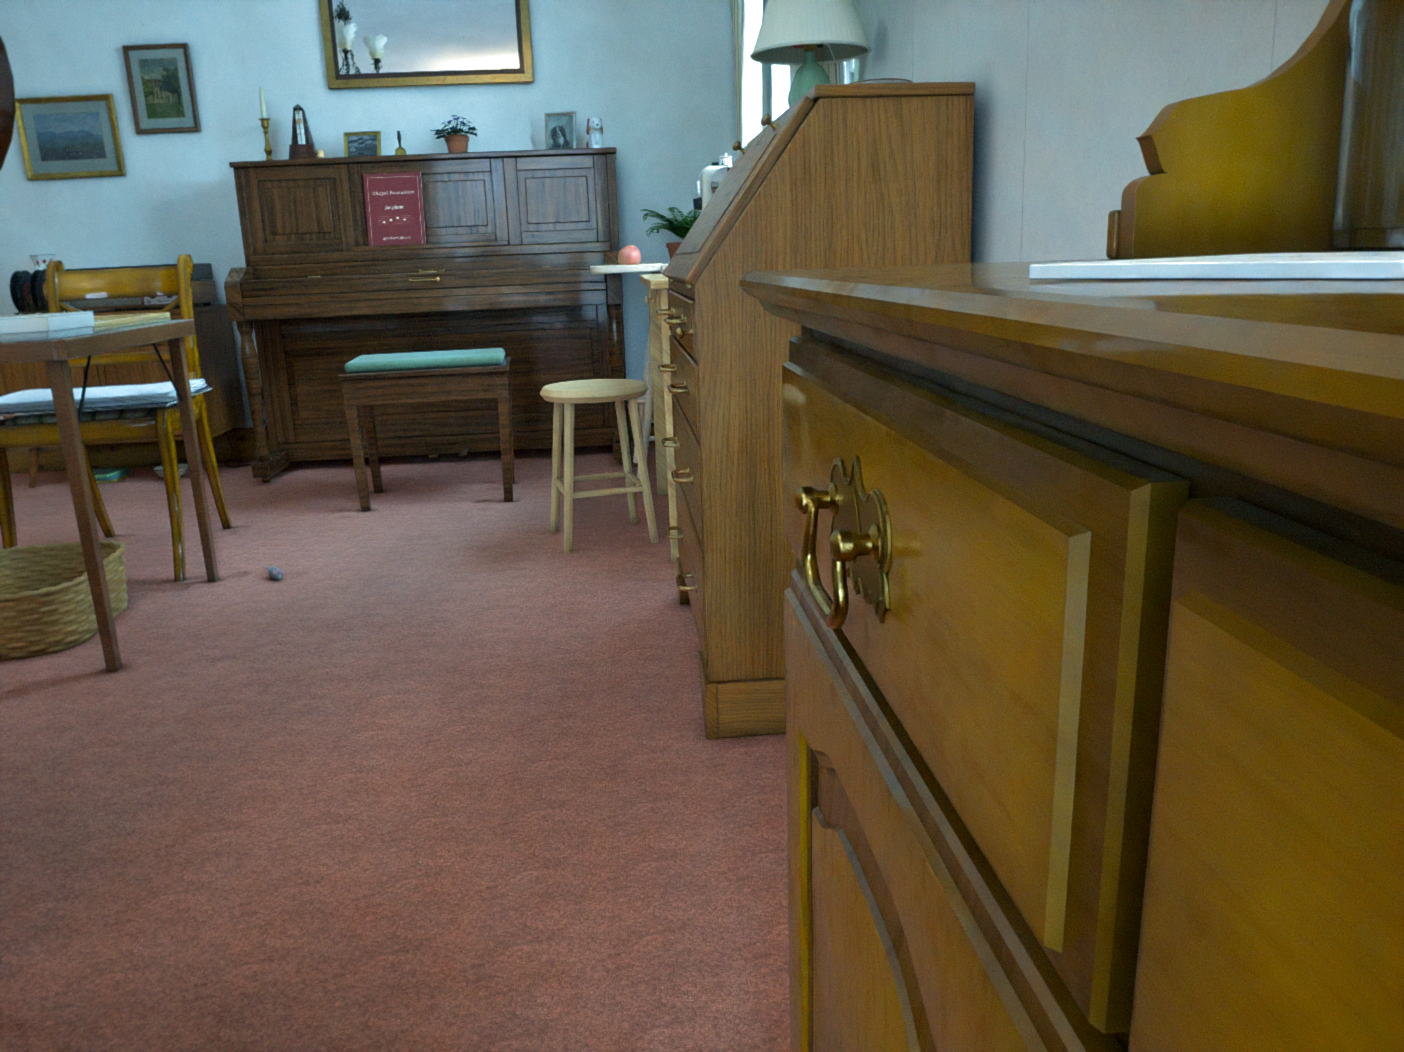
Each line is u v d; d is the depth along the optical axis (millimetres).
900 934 414
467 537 3138
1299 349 122
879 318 317
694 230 2056
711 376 1618
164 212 4311
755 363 1619
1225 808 165
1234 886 164
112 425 2713
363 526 3321
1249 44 915
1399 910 127
